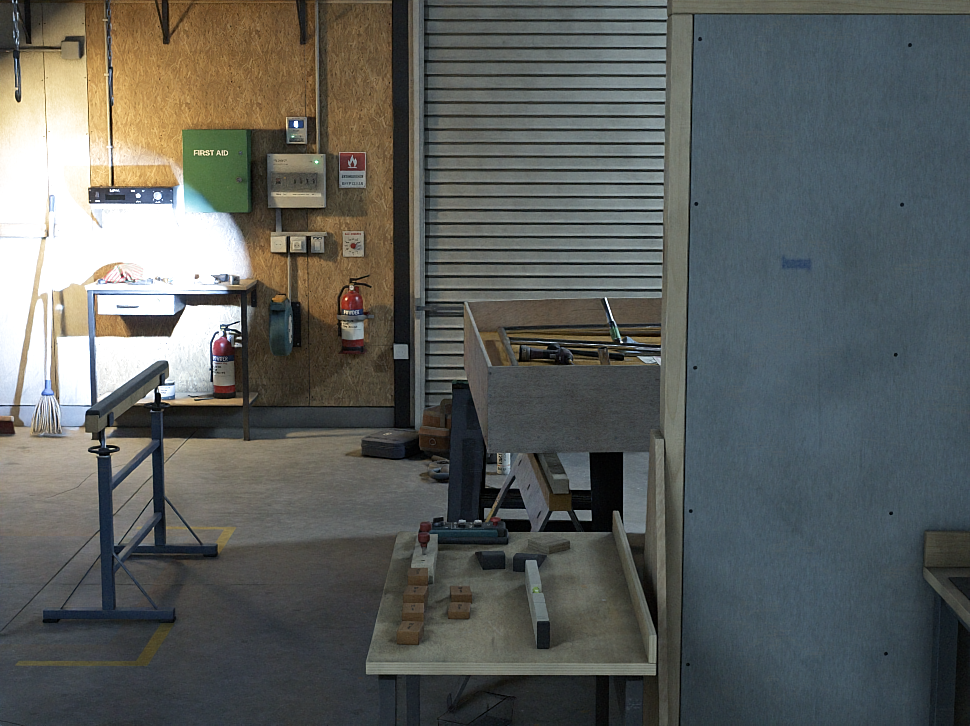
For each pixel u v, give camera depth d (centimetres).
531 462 542.3
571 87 906.1
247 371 895.9
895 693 323.8
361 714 486.9
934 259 311.2
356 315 914.2
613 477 645.4
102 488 567.9
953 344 313.5
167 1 904.2
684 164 308.6
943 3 304.1
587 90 907.9
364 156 915.9
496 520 359.1
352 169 917.0
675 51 305.6
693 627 321.9
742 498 318.1
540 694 504.3
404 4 904.0
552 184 915.8
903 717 324.5
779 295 312.3
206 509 741.8
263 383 935.4
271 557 660.9
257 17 905.4
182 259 925.1
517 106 908.6
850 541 319.3
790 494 317.9
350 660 535.5
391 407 937.7
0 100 912.4
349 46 907.5
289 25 905.9
